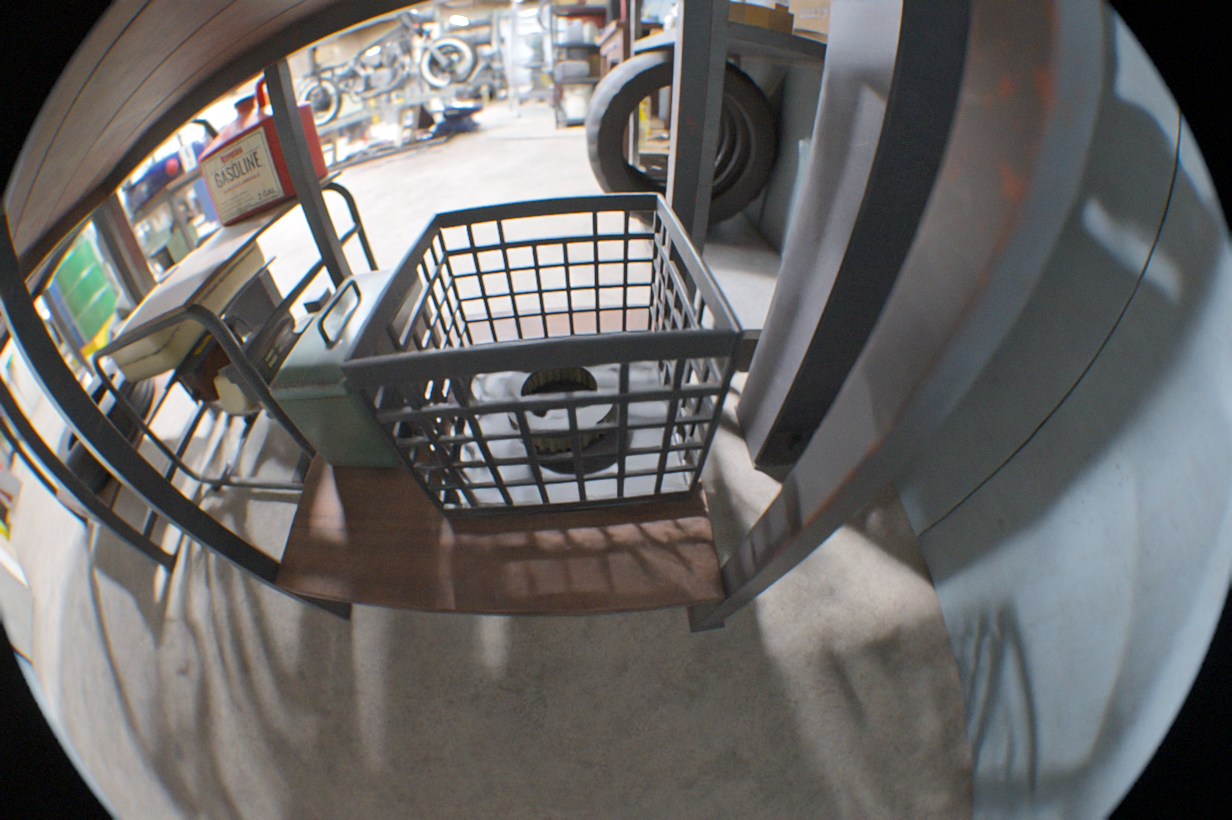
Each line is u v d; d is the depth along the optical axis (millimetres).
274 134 430
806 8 462
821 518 240
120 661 282
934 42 220
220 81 259
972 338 116
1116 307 186
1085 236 213
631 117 1334
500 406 325
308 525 460
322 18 263
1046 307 320
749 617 586
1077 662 182
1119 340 189
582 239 541
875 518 691
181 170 1100
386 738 427
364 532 461
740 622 581
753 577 344
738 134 1115
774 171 1144
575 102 3180
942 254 114
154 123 221
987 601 422
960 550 515
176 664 379
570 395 330
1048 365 331
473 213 487
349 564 429
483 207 483
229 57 217
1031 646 291
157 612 440
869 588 596
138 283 464
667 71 847
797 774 394
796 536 263
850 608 576
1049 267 298
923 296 130
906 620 542
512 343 280
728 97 917
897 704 439
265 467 766
